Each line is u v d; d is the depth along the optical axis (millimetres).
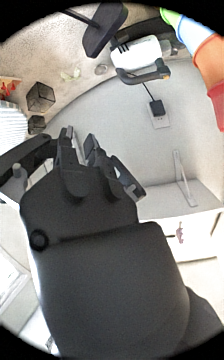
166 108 270
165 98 251
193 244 500
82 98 339
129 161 418
